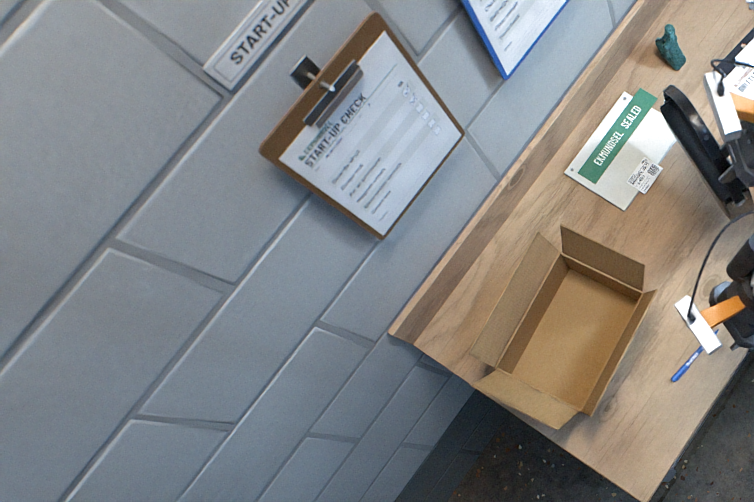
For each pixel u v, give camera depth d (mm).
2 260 700
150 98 738
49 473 894
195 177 838
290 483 1421
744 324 1178
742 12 1645
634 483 1440
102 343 855
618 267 1379
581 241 1363
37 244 721
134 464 1014
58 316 786
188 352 984
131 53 697
